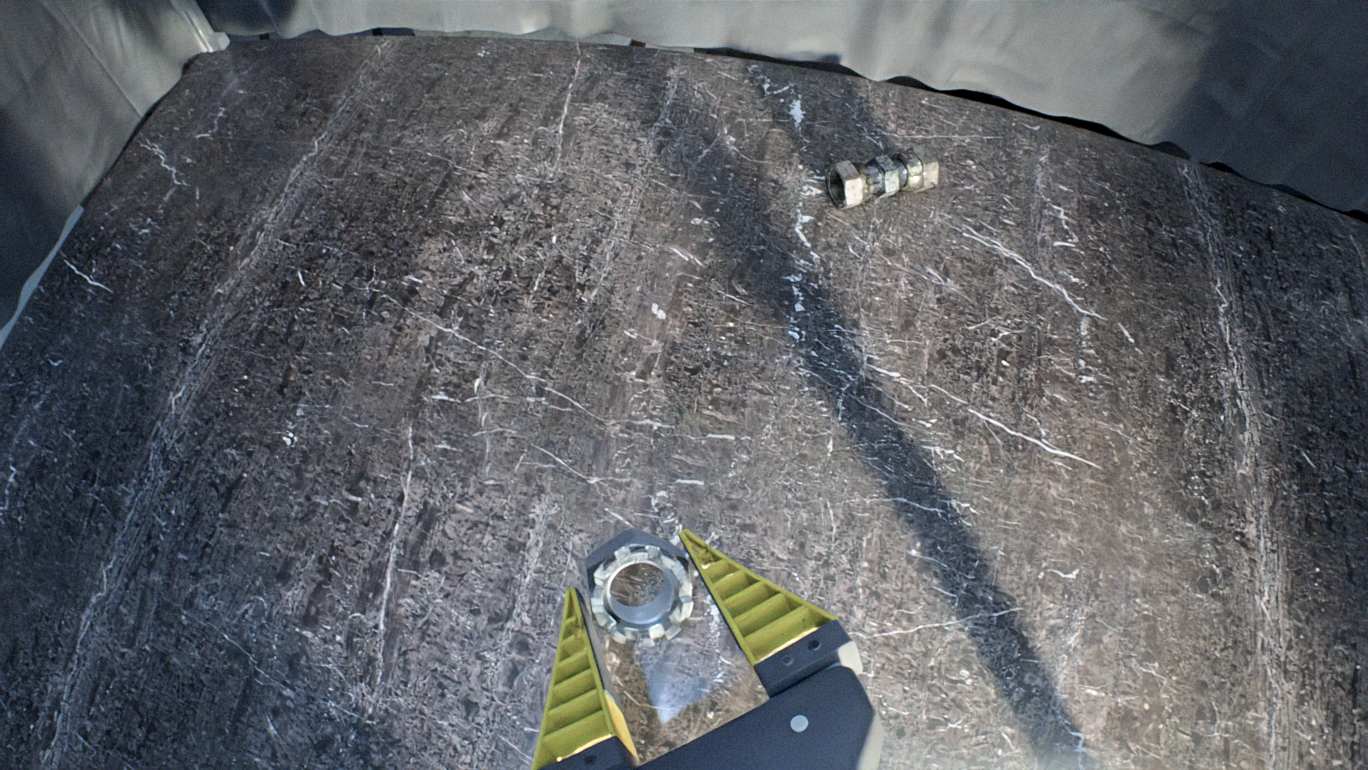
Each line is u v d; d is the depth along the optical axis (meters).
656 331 0.495
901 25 0.559
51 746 0.354
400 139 0.589
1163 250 0.531
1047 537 0.424
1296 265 0.529
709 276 0.515
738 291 0.509
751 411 0.467
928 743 0.371
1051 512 0.432
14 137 0.479
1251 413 0.461
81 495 0.439
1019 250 0.527
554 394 0.474
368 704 0.382
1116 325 0.496
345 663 0.393
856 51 0.604
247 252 0.537
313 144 0.593
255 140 0.602
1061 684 0.382
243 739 0.368
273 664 0.391
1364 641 0.375
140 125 1.454
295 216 0.553
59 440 0.460
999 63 0.580
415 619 0.407
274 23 0.668
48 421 0.467
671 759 0.205
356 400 0.473
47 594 0.403
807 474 0.447
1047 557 0.418
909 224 0.537
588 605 0.412
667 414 0.467
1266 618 0.390
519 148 0.578
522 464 0.452
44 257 0.547
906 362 0.482
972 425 0.461
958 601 0.408
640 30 0.630
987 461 0.449
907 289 0.510
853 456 0.452
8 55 0.439
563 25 0.644
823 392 0.473
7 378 0.487
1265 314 0.503
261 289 0.519
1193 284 0.516
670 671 0.394
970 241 0.531
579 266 0.520
